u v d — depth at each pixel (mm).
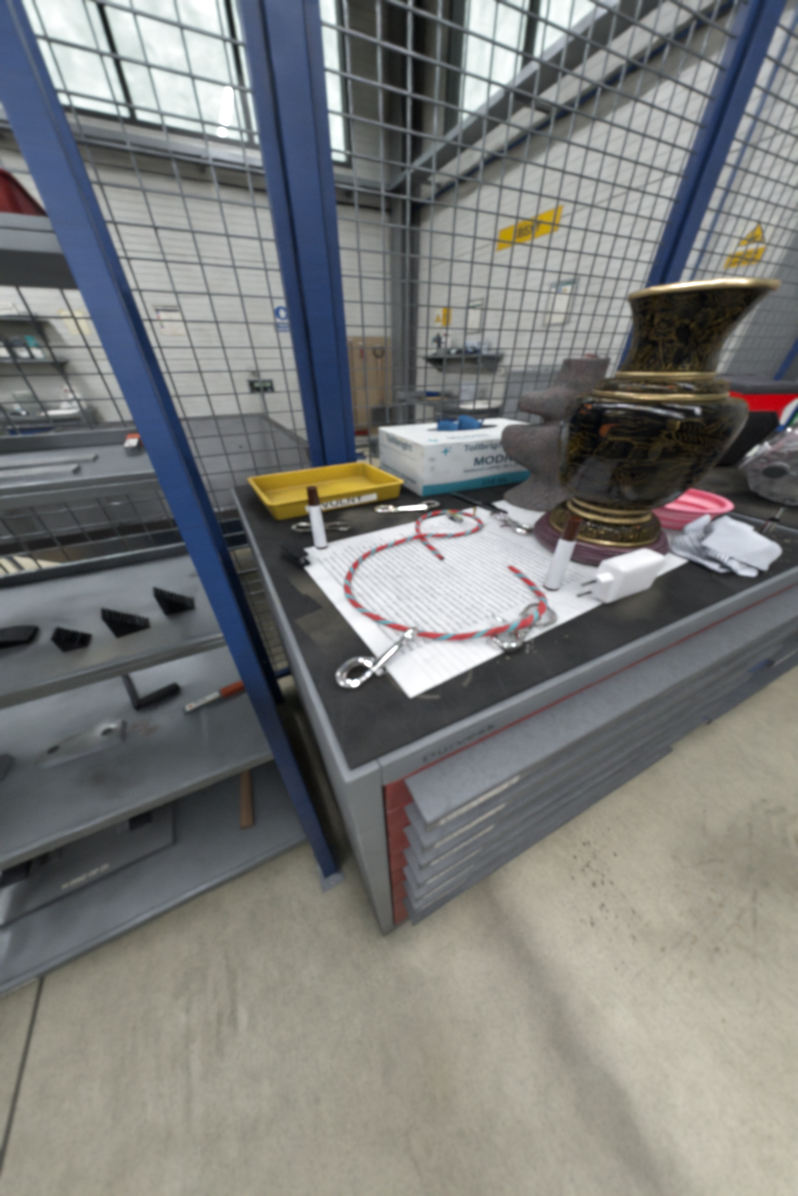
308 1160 529
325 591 416
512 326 2921
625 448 365
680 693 412
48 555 1023
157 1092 579
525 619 345
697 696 479
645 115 1830
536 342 2771
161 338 3328
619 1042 618
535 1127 550
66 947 647
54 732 712
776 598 473
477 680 300
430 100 591
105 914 685
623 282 2136
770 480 636
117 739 682
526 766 281
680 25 1634
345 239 3495
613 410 358
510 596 404
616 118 1936
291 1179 517
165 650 519
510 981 679
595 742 360
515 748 294
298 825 814
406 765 258
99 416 3454
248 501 688
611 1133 545
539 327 2710
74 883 711
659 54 1721
